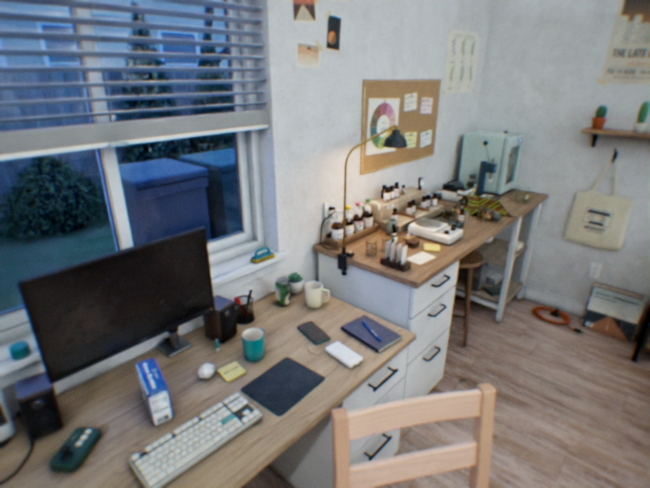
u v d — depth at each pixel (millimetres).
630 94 2550
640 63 2472
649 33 2402
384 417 1023
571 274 3094
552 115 2881
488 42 3028
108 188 1417
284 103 1762
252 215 1966
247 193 1918
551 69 2805
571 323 3039
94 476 1066
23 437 1181
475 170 3041
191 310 1406
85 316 1141
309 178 1998
